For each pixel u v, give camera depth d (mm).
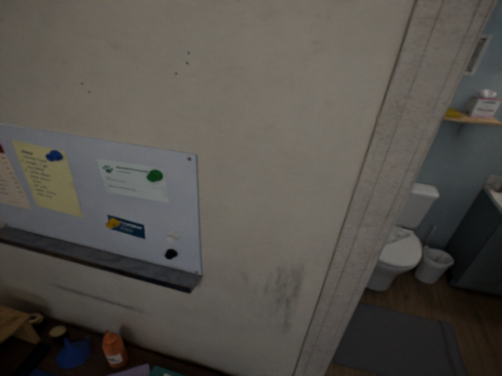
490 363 1740
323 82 405
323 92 412
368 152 424
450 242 2435
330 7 356
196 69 444
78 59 489
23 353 972
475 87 1842
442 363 1718
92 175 621
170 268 724
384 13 345
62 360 936
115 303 924
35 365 934
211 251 661
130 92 496
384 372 1653
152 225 656
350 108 414
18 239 772
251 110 455
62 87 529
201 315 823
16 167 676
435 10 318
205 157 527
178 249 677
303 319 706
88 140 570
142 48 449
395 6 339
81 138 572
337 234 540
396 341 1829
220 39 411
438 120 383
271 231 580
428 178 2237
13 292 1098
